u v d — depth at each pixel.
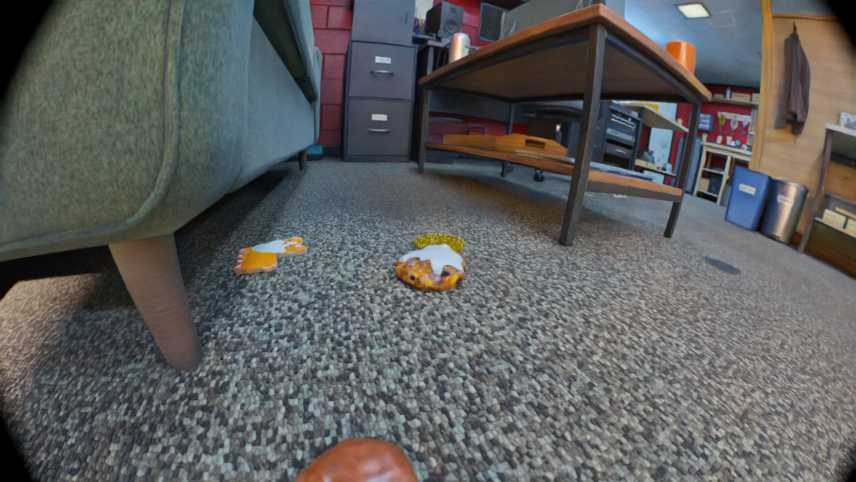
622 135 2.183
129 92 0.061
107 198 0.072
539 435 0.151
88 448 0.071
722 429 0.131
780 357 0.189
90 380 0.112
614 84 0.626
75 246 0.079
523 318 0.271
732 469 0.099
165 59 0.067
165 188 0.088
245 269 0.298
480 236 0.490
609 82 0.621
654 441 0.136
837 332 0.210
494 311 0.280
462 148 0.857
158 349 0.166
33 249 0.061
